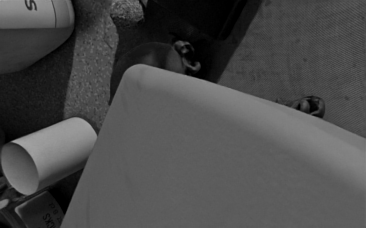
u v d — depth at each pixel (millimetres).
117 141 62
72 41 343
